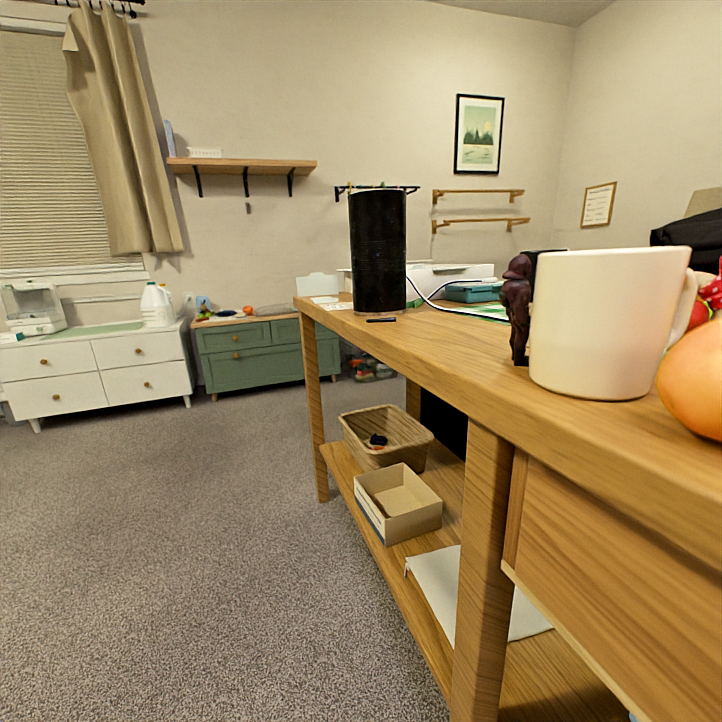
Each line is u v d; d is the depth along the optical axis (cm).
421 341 41.7
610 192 262.6
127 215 212.8
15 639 84.4
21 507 132.5
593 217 277.3
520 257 28.8
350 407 203.9
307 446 164.0
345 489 94.4
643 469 16.7
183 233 226.3
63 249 213.8
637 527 19.4
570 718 46.2
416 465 98.4
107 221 204.5
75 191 207.0
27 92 189.3
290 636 81.5
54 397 185.5
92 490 140.3
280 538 110.5
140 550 109.0
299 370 230.5
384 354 44.7
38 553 110.1
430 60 243.0
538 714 46.7
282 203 239.5
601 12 251.1
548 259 23.1
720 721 17.0
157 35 195.2
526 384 26.8
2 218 200.0
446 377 31.8
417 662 74.8
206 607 89.6
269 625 84.2
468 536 34.5
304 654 77.6
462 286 69.3
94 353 187.9
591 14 254.3
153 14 192.2
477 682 37.8
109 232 206.6
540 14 251.0
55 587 97.8
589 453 19.3
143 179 197.6
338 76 228.3
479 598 34.3
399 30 231.8
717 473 15.5
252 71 213.3
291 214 243.3
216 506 126.8
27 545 113.7
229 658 77.7
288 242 247.9
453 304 69.3
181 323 208.0
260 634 82.3
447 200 276.1
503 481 29.8
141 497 134.3
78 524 121.8
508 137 277.0
